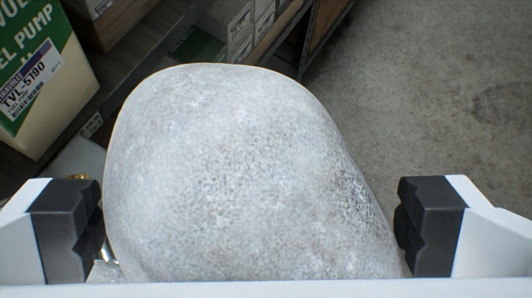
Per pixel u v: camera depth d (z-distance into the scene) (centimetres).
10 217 9.2
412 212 10.4
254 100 9.3
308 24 117.6
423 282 6.4
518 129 149.6
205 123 8.9
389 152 143.3
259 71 10.2
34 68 43.2
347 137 144.5
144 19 59.4
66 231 9.6
